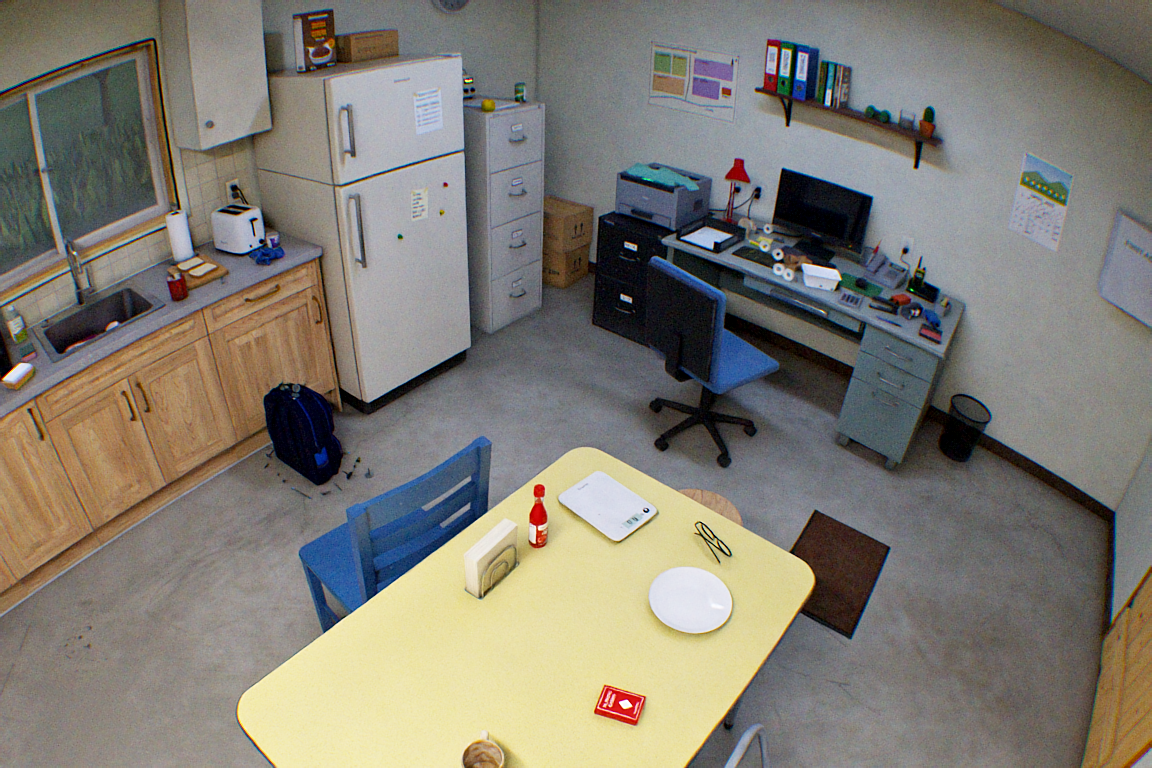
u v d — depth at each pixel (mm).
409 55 2793
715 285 3930
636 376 3679
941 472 3072
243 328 2761
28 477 2205
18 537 2253
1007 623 2314
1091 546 2608
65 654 2233
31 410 2110
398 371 3369
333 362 3250
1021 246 2554
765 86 2931
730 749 2029
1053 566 2532
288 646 2347
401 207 2891
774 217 3315
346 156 2538
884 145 2845
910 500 2915
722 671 1416
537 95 4179
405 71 2520
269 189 2983
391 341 3239
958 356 3127
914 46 2403
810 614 2434
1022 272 2617
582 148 4190
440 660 1451
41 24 1752
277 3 2564
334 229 2772
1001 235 2614
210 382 2749
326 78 2332
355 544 1586
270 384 3014
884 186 2971
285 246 2861
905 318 2751
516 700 1375
